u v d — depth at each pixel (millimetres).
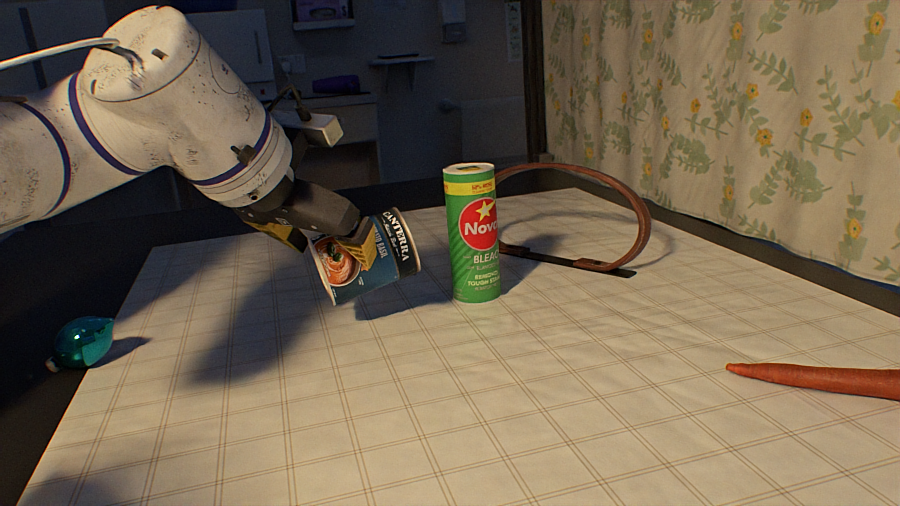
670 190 1278
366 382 715
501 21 3226
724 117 1112
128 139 560
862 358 681
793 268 940
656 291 896
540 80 1759
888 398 600
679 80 1199
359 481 552
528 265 1039
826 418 586
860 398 612
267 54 2678
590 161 1602
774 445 555
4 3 2547
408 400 672
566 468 547
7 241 1468
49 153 518
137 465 600
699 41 1137
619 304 864
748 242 1064
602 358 726
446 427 620
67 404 723
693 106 1180
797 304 820
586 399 647
